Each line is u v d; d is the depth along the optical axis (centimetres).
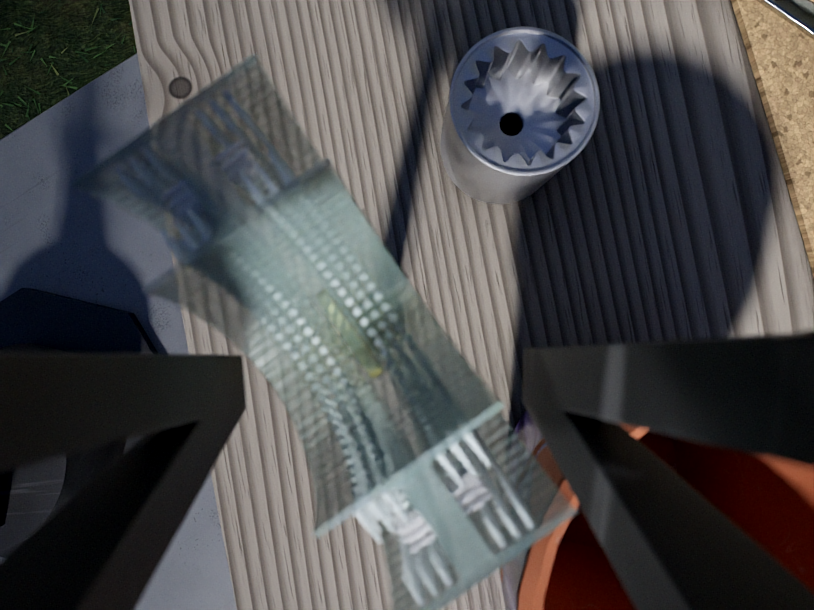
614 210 22.4
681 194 22.5
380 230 22.4
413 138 22.5
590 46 22.5
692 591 5.5
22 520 33.9
